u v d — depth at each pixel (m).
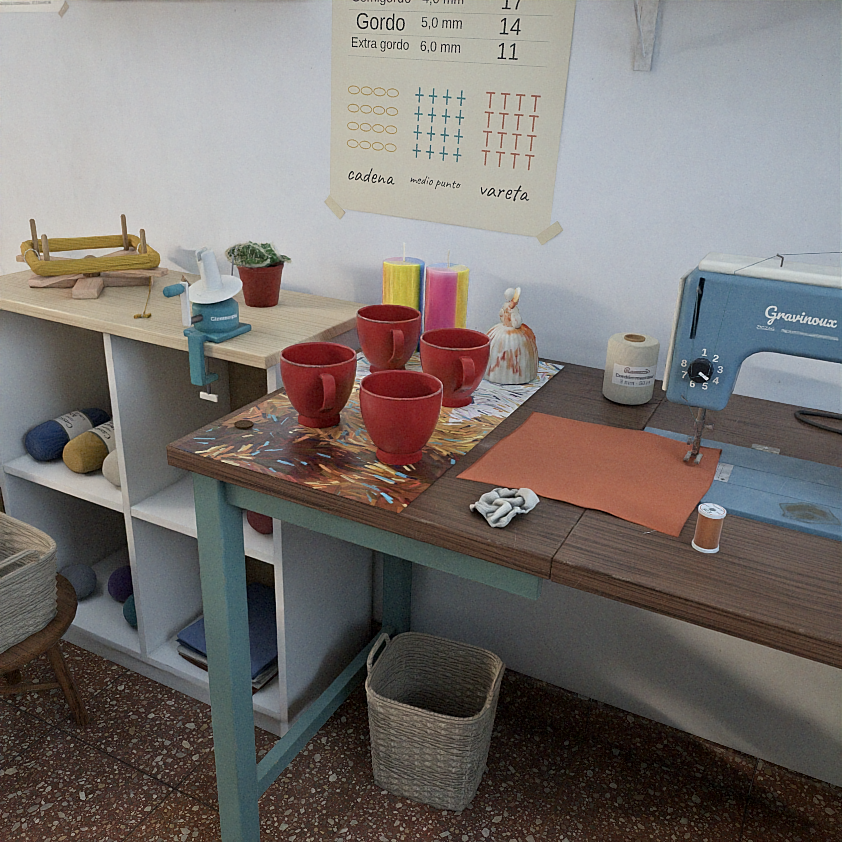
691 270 0.961
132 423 1.516
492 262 1.401
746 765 1.484
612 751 1.602
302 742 1.417
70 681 1.558
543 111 1.277
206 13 1.497
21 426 1.723
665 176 1.227
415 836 1.410
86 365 1.842
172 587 1.719
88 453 1.640
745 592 0.778
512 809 1.468
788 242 1.180
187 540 1.730
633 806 1.483
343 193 1.488
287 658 1.497
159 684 1.731
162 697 1.696
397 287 1.339
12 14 1.711
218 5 1.480
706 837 1.428
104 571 1.967
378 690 1.495
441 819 1.443
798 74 1.107
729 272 0.899
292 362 1.043
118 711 1.655
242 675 1.183
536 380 1.291
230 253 1.426
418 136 1.385
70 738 1.586
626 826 1.443
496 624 1.657
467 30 1.289
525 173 1.322
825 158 1.125
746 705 1.458
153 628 1.692
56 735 1.591
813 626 0.733
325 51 1.413
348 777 1.521
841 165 1.119
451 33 1.302
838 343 0.866
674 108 1.191
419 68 1.345
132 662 1.756
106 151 1.717
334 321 1.415
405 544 0.944
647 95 1.202
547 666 1.632
